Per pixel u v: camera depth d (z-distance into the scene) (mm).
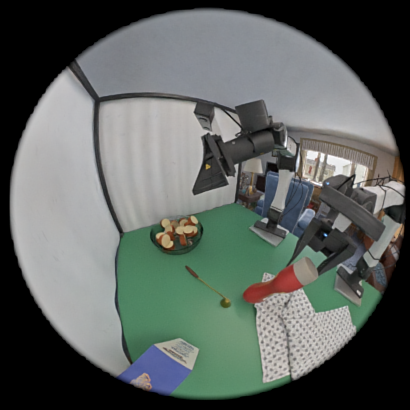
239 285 297
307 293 205
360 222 52
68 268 85
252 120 149
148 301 225
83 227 190
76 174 179
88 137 215
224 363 73
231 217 699
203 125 207
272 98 1103
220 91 1192
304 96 705
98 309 98
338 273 198
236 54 386
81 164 201
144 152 433
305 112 1112
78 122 133
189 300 250
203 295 269
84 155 212
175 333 150
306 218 1018
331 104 505
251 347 106
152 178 500
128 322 142
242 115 151
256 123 151
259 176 3637
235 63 525
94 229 256
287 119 1740
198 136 536
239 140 188
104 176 363
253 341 121
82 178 213
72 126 112
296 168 345
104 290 172
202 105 133
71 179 154
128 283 263
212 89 1142
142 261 365
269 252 421
